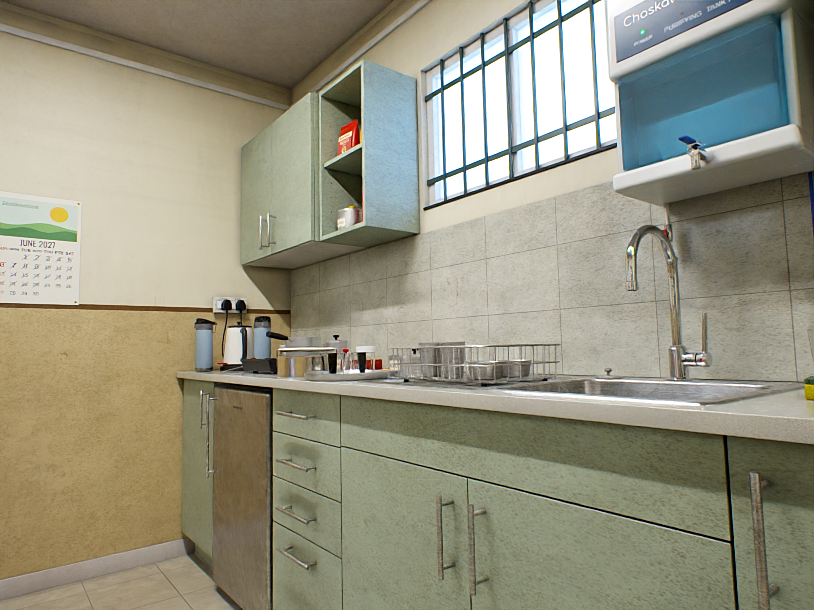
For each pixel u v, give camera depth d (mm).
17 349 2291
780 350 1185
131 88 2656
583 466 893
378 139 2103
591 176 1585
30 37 2398
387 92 2151
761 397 872
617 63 1260
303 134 2378
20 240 2325
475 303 1928
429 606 1182
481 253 1913
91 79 2549
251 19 2523
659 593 787
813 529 645
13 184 2328
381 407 1349
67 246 2432
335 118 2388
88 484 2413
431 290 2121
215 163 2889
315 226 2306
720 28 1086
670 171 1153
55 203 2416
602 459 867
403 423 1277
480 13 1974
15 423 2267
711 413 712
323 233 2304
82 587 2295
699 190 1253
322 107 2351
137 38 2655
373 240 2321
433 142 2205
